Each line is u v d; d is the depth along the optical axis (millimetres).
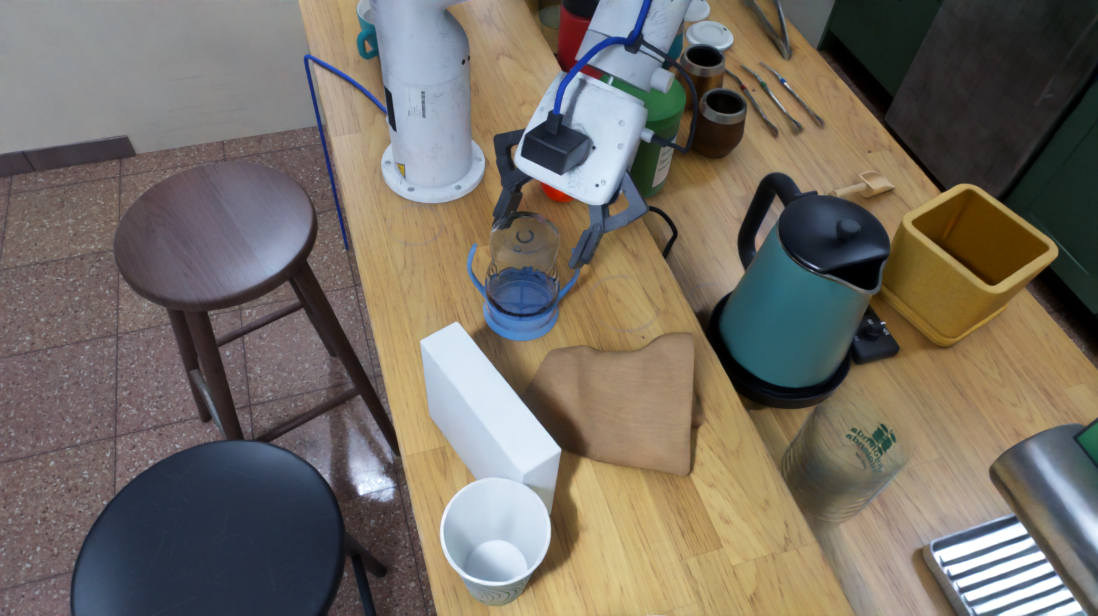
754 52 1383
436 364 619
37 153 2315
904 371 970
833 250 787
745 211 1131
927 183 1190
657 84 677
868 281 865
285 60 2339
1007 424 929
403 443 708
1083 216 2066
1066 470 521
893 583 803
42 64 2123
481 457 637
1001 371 977
